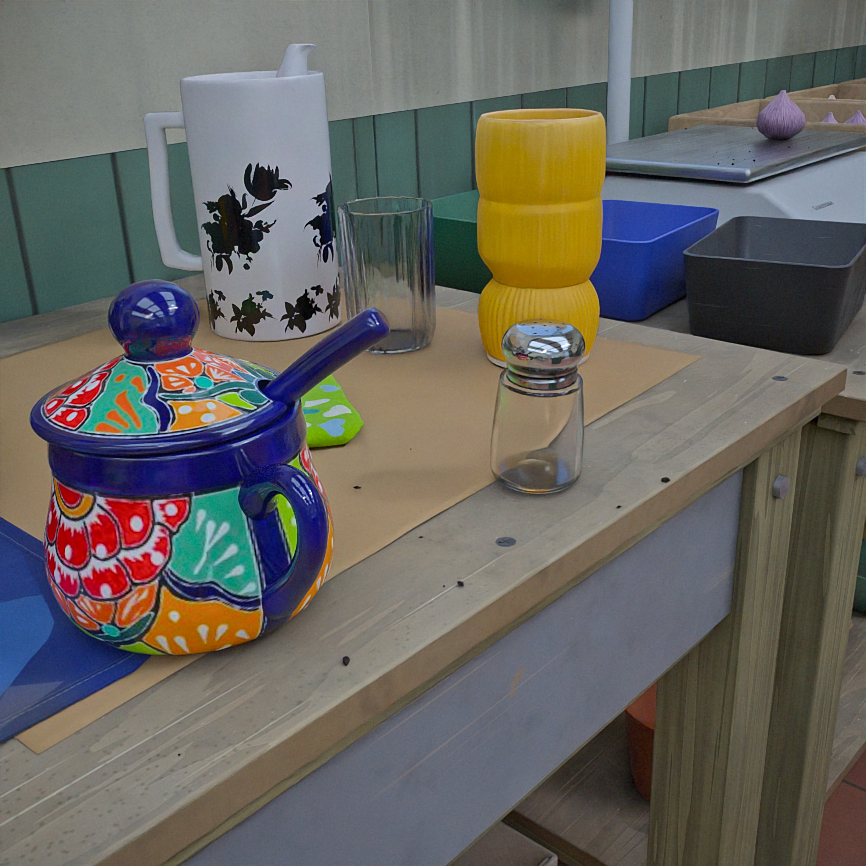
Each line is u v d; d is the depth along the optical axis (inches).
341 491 20.62
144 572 14.41
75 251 34.58
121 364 15.12
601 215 25.97
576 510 19.54
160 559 14.38
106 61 33.77
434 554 18.20
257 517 14.76
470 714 19.13
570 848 45.22
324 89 29.07
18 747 13.80
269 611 15.01
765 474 25.92
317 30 39.81
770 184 41.03
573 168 24.57
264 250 28.97
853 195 43.06
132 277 36.48
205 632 14.79
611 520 19.16
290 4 38.59
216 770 13.24
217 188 28.54
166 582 14.42
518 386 19.40
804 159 43.14
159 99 35.52
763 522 26.59
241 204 28.49
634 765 47.17
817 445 30.65
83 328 32.16
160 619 14.57
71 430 14.33
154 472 14.09
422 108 45.18
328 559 16.29
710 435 22.59
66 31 32.55
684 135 49.83
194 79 29.73
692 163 41.67
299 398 15.53
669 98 59.63
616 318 36.01
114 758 13.53
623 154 44.72
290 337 30.08
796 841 36.01
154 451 13.96
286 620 15.75
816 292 30.82
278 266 29.21
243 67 37.72
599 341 28.97
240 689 14.80
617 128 49.66
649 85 57.77
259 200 28.43
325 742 14.46
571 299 26.07
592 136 24.64
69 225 34.20
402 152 44.79
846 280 30.60
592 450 22.09
